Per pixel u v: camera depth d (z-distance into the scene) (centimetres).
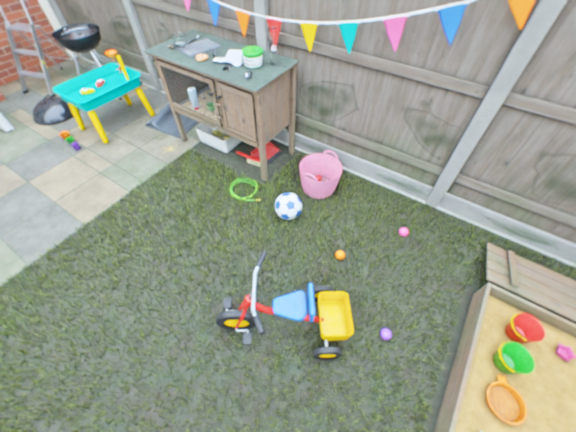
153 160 286.8
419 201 252.3
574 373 159.0
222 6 241.9
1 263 214.9
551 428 143.7
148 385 165.4
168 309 193.0
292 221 232.6
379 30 187.6
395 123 223.3
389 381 166.4
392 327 185.3
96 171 277.1
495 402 150.3
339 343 179.3
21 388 164.4
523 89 165.7
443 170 221.5
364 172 270.1
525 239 223.0
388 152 241.2
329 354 162.5
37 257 218.1
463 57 171.9
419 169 237.8
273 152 293.4
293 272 209.8
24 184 266.5
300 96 257.3
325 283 203.8
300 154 286.0
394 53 191.5
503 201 215.5
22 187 264.0
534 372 159.4
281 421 154.8
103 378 167.7
